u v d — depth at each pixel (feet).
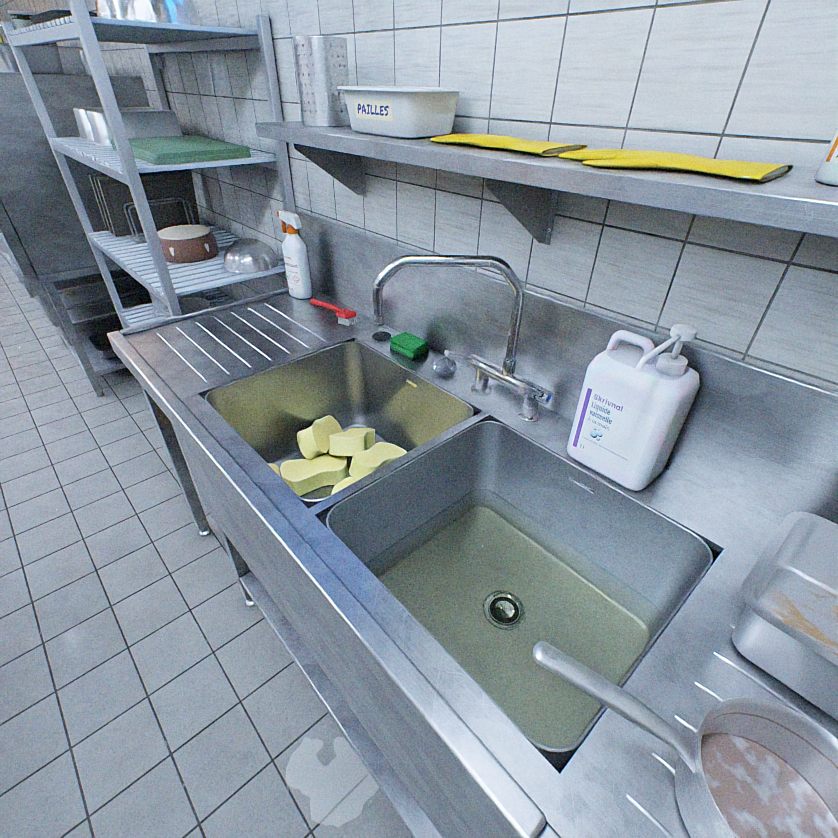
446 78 3.294
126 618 5.349
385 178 4.146
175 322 4.936
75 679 4.822
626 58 2.456
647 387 2.608
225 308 5.231
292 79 4.572
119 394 9.083
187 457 3.943
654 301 2.821
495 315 3.741
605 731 1.876
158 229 6.930
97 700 4.656
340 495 2.913
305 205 5.264
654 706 1.953
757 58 2.095
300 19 4.165
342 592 2.313
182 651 5.047
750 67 2.123
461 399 3.817
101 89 3.899
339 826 3.890
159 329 4.796
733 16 2.102
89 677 4.831
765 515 2.785
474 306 3.873
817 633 2.201
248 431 4.299
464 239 3.733
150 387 3.867
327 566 2.439
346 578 2.431
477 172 2.473
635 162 2.027
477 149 2.622
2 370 9.767
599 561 3.309
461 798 1.951
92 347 9.507
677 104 2.369
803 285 2.276
